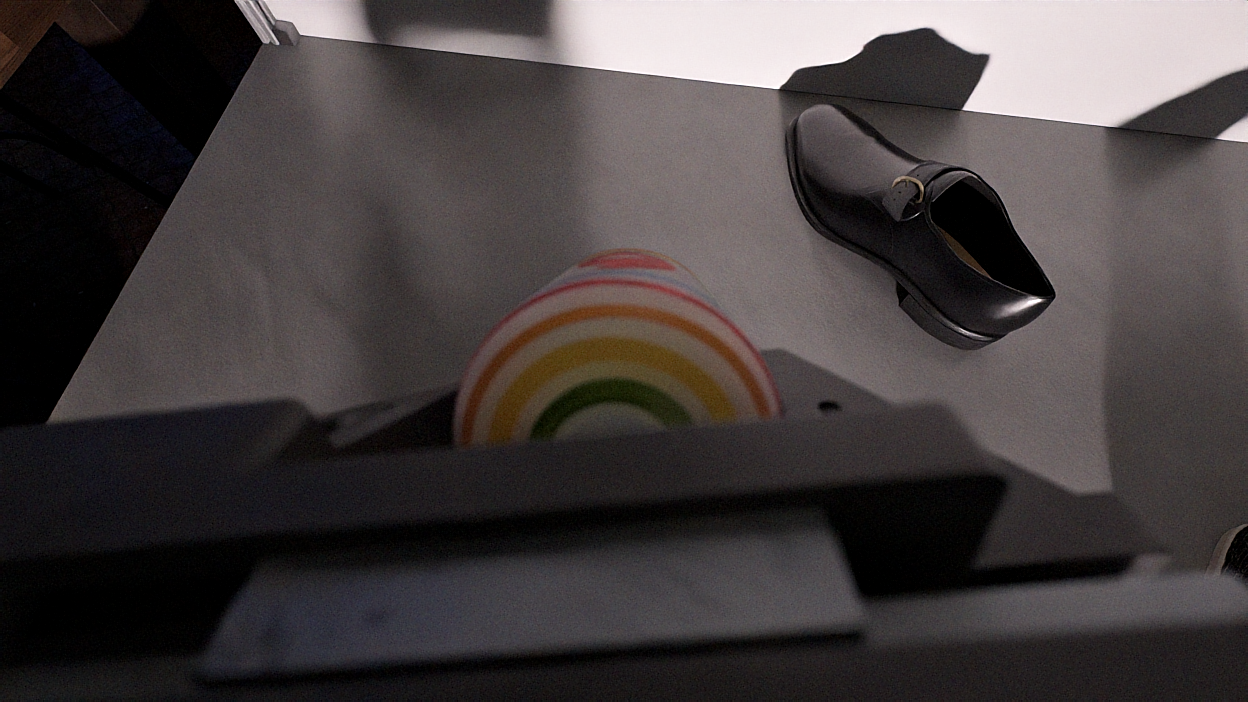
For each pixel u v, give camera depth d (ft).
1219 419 1.487
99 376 1.491
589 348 0.219
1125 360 1.551
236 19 5.435
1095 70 1.709
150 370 1.500
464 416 0.234
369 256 1.650
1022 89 1.804
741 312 1.594
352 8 1.875
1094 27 1.590
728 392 0.224
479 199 1.736
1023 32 1.631
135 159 4.744
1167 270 1.669
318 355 1.524
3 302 4.201
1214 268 1.674
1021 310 1.331
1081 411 1.491
